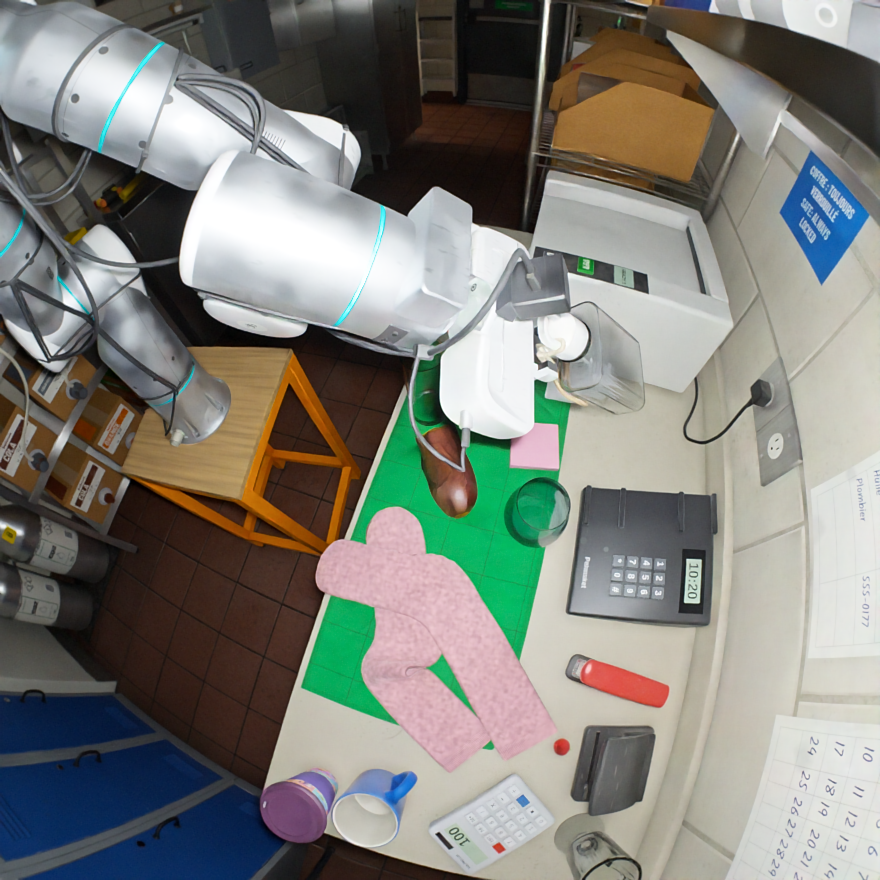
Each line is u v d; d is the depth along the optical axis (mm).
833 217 295
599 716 423
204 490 622
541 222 634
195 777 737
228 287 210
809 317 365
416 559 523
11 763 280
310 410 939
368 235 223
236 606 1164
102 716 735
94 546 1128
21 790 240
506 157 2564
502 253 347
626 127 631
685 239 629
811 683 229
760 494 433
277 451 1288
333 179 296
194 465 645
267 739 954
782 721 241
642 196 639
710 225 710
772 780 206
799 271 386
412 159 2567
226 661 1072
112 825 353
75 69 100
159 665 1038
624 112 602
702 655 423
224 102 196
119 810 414
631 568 479
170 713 958
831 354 320
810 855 104
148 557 1230
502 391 314
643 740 363
